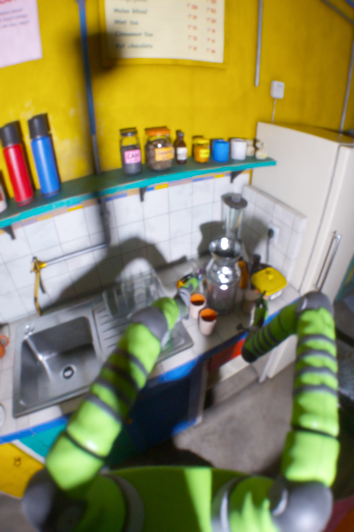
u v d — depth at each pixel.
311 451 0.309
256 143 1.265
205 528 0.388
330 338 0.445
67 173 0.906
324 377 0.390
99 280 1.234
